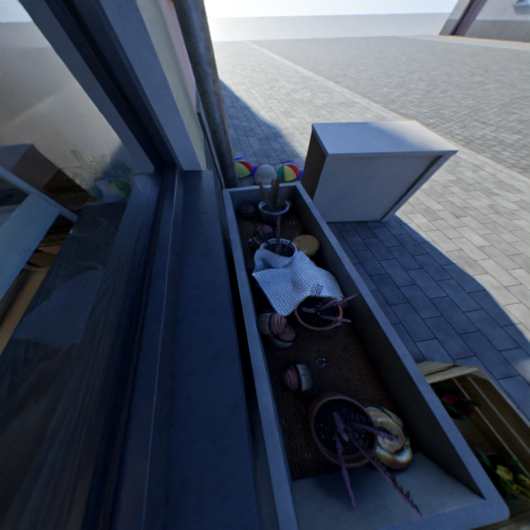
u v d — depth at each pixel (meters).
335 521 0.248
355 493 0.284
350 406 0.331
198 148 0.671
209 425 0.242
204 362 0.286
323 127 0.883
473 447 0.522
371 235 1.096
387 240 1.070
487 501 0.243
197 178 0.605
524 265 0.955
